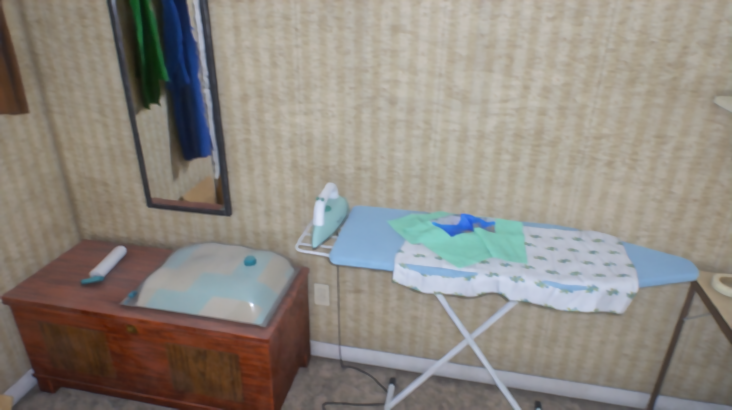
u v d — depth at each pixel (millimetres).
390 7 1666
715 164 1656
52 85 2076
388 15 1678
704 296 1670
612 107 1649
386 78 1768
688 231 1768
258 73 1862
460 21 1638
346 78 1799
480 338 2154
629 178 1735
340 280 2183
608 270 1482
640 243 1824
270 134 1957
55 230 2245
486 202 1885
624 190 1756
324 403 2120
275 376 1881
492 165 1819
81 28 1939
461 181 1871
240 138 1993
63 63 2021
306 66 1812
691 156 1661
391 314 2202
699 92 1576
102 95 2045
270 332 1764
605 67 1603
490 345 2158
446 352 2225
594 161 1736
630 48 1566
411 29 1681
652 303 1914
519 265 1504
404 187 1931
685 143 1648
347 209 1810
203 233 2235
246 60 1851
